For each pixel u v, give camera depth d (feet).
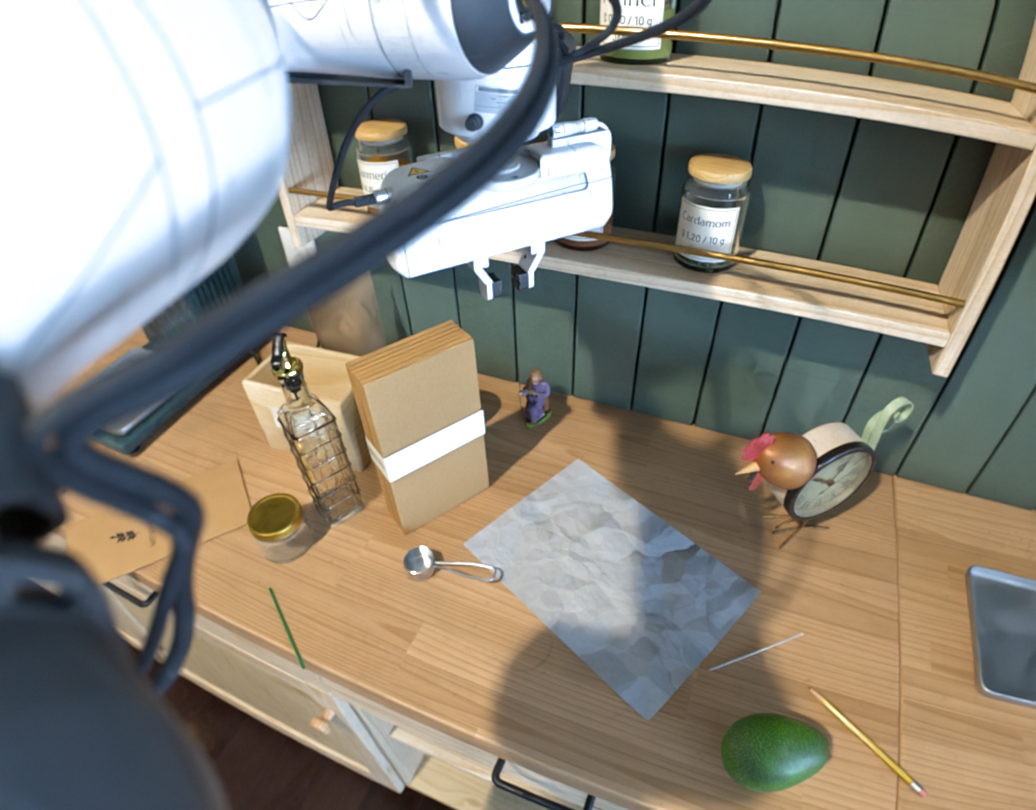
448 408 2.183
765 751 1.583
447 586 2.253
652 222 2.300
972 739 1.739
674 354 2.652
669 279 2.045
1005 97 1.571
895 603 2.140
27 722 0.222
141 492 0.359
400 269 1.469
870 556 2.303
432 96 2.307
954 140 1.738
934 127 1.443
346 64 1.026
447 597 2.217
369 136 2.228
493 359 3.106
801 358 2.420
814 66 1.745
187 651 0.561
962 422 2.303
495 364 3.124
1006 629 2.013
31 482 0.273
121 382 0.288
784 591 2.203
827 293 1.958
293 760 4.357
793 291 1.968
